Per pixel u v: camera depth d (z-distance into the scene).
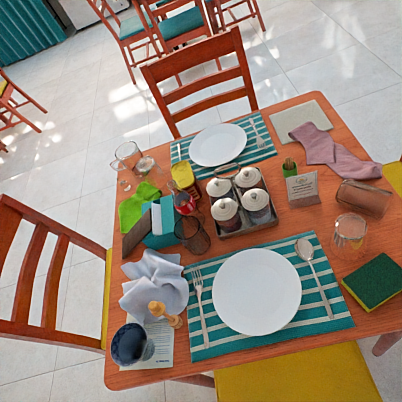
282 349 0.561
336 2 2.703
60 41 4.571
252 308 0.611
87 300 1.670
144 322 0.651
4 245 0.872
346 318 0.554
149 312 0.639
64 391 1.410
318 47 2.388
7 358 1.616
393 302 0.549
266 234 0.714
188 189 0.789
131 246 0.776
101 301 1.637
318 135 0.839
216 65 2.734
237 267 0.672
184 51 1.126
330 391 0.733
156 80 1.181
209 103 1.280
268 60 2.509
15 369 1.561
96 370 1.419
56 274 0.990
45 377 1.481
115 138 2.555
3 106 2.788
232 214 0.683
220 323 0.623
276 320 0.576
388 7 2.394
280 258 0.644
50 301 0.918
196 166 0.926
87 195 2.221
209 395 1.209
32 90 3.845
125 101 2.884
